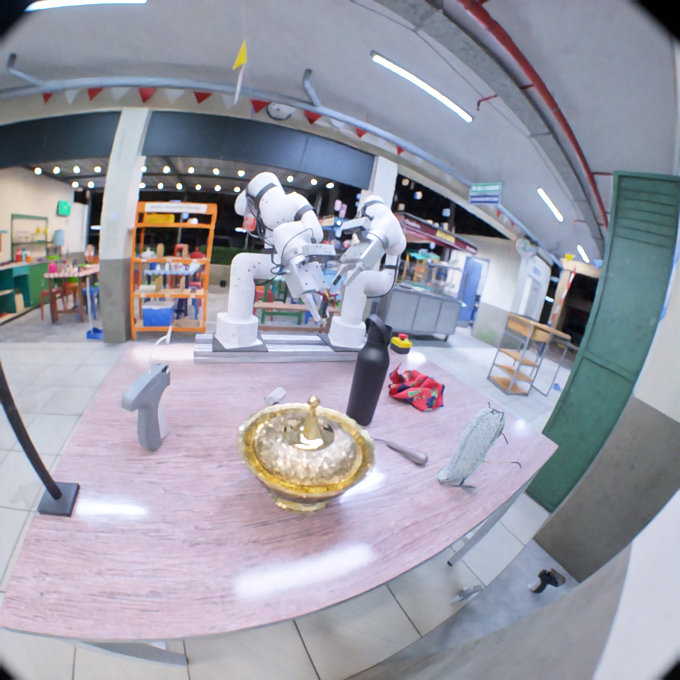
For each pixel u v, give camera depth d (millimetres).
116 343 2178
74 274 2153
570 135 1021
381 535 312
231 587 197
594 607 71
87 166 2437
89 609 97
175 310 3112
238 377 682
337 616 596
